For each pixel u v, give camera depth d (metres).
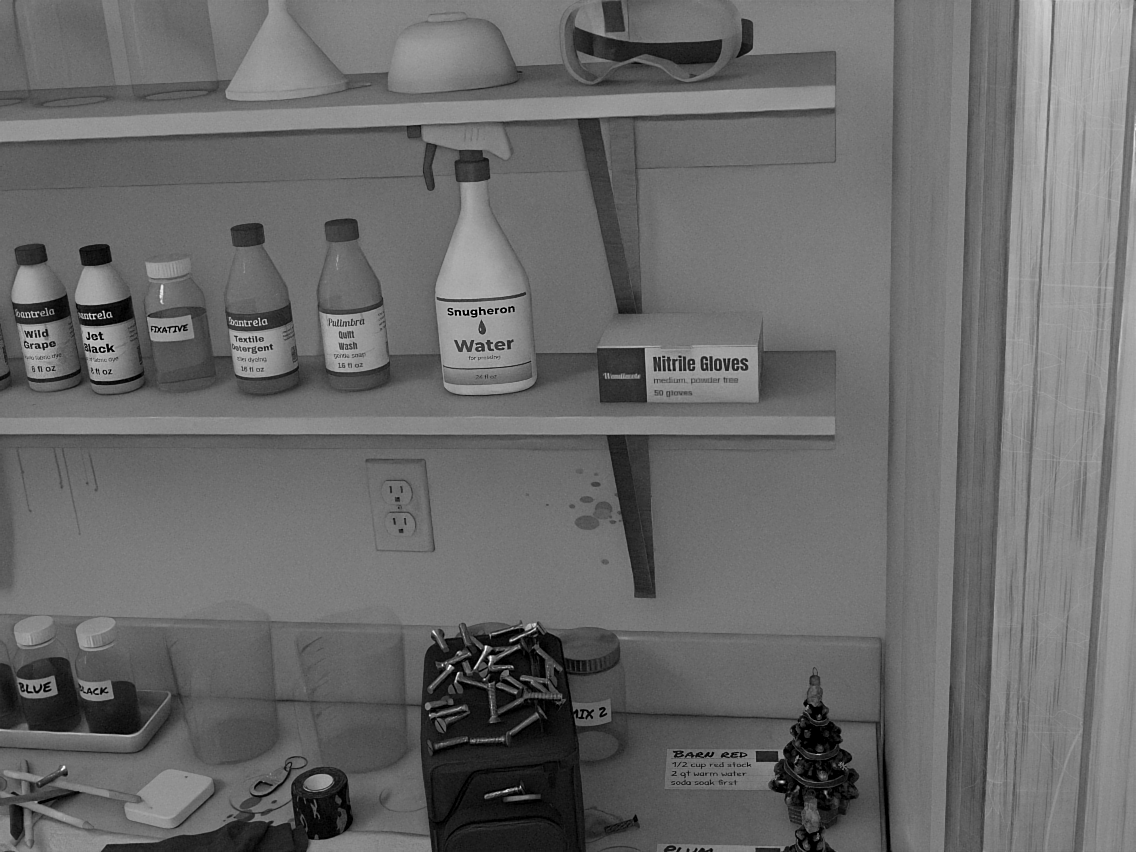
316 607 1.708
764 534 1.575
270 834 1.472
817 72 1.235
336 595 1.698
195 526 1.698
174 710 1.735
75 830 1.513
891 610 1.417
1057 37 0.356
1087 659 0.413
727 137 1.411
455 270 1.385
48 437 1.667
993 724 0.431
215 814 1.527
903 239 1.172
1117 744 0.406
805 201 1.440
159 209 1.564
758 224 1.456
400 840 1.461
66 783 1.563
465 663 1.411
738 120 1.404
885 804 1.577
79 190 1.572
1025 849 0.438
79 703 1.748
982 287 0.411
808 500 1.552
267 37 1.317
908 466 1.089
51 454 1.698
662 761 1.566
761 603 1.605
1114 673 0.399
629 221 1.455
